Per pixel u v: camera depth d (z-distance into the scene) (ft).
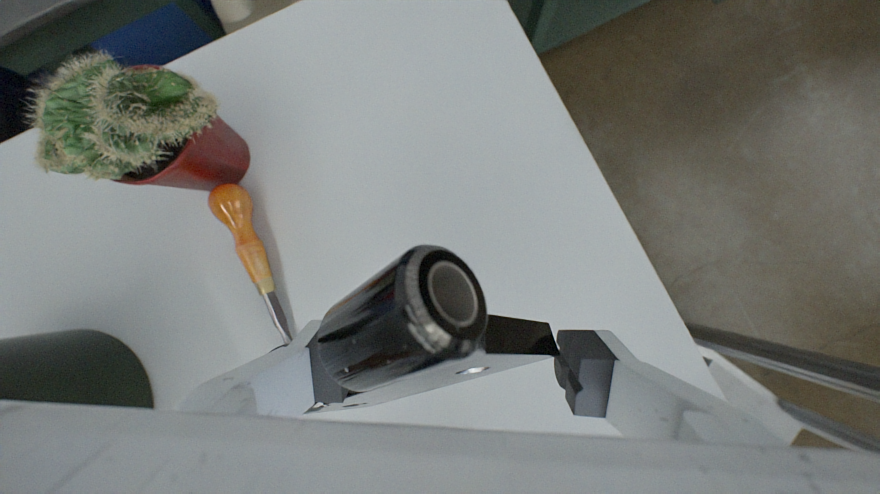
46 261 0.930
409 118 0.890
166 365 0.862
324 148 0.900
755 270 3.410
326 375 0.280
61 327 0.901
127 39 3.087
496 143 0.860
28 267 0.933
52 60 1.339
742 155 3.565
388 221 0.859
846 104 3.539
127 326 0.885
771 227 3.449
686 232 3.515
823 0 3.701
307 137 0.909
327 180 0.888
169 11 3.021
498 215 0.836
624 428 0.253
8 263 0.940
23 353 0.683
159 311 0.882
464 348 0.188
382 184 0.873
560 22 3.071
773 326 3.329
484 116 0.872
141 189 0.933
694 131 3.642
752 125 3.596
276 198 0.894
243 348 0.850
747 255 3.434
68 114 0.601
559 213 0.823
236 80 0.951
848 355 3.240
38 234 0.943
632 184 3.627
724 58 3.715
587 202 0.821
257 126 0.926
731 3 3.788
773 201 3.479
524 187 0.839
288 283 0.861
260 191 0.901
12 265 0.938
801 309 3.327
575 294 0.796
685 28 3.798
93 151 0.583
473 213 0.842
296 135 0.913
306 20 0.956
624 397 0.250
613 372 0.257
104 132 0.576
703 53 3.743
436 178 0.862
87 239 0.928
